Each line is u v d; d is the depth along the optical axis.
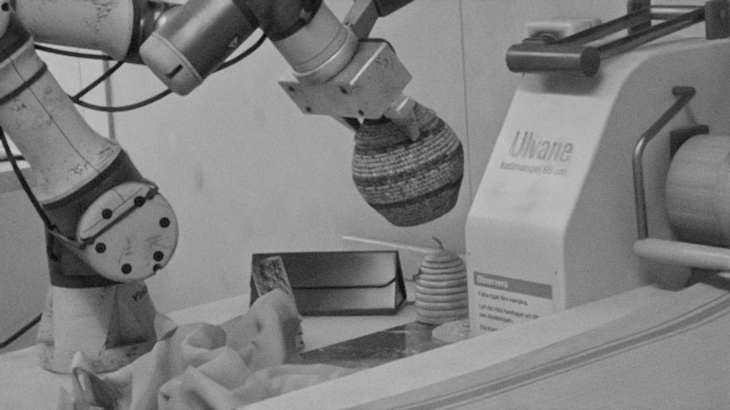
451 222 1.916
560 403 1.129
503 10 1.799
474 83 1.851
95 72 2.418
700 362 1.200
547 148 1.415
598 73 1.418
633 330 1.290
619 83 1.394
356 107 1.614
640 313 1.320
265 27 1.595
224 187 2.240
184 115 2.282
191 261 2.328
